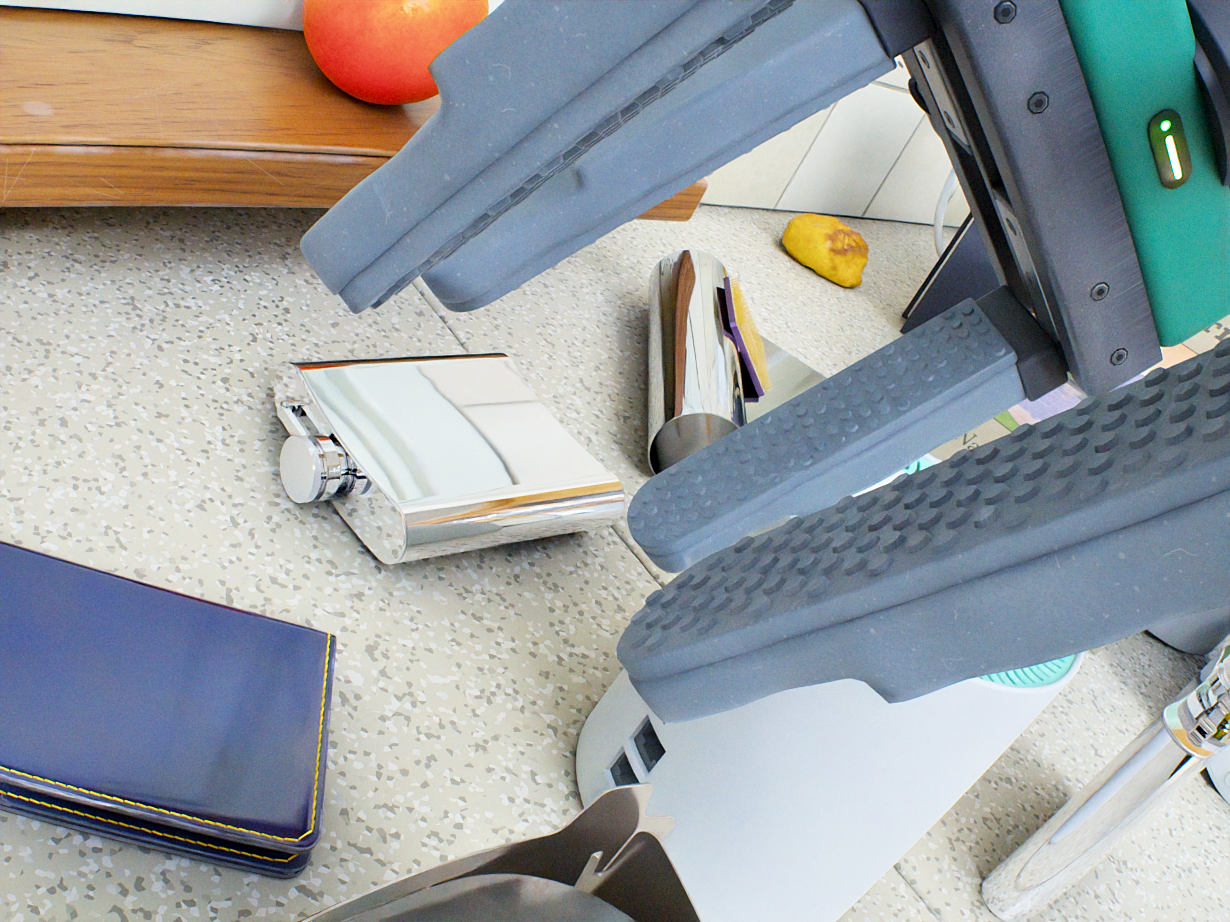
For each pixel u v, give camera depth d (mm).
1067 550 108
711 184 774
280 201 457
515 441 450
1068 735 503
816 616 128
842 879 327
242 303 481
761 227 804
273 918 286
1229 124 217
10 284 423
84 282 445
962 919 389
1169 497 101
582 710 392
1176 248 240
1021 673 296
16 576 309
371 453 407
